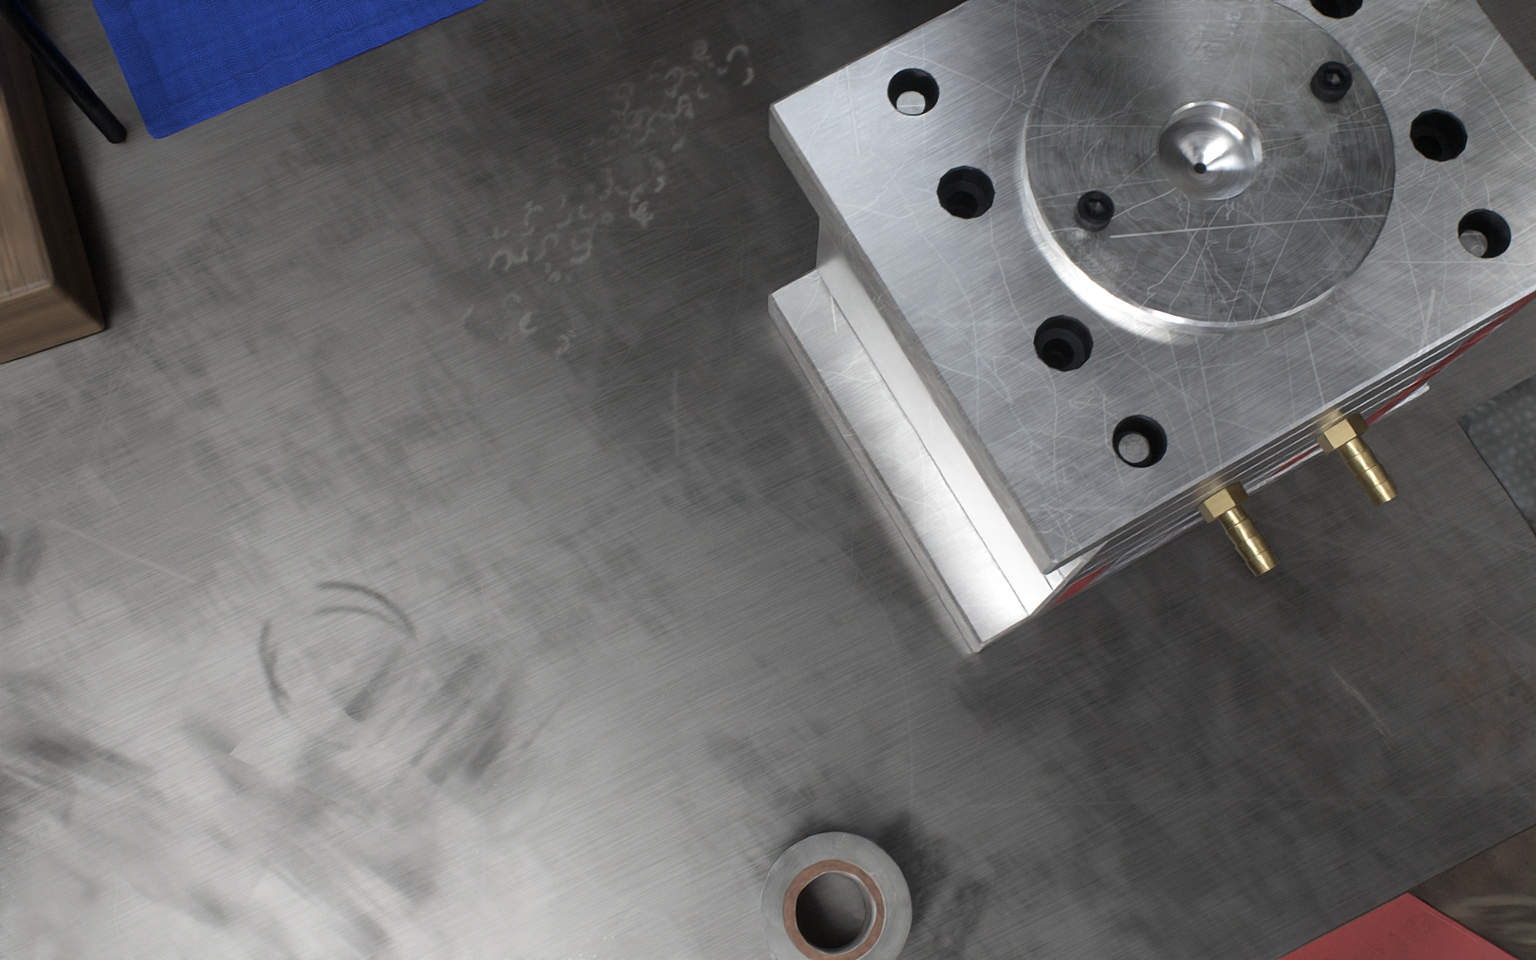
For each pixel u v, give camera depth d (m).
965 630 0.585
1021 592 0.569
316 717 0.588
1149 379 0.440
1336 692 0.590
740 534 0.603
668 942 0.569
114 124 0.630
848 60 0.649
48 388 0.617
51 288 0.577
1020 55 0.463
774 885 0.524
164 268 0.628
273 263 0.629
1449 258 0.448
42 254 0.577
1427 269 0.448
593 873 0.575
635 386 0.617
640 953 0.568
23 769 0.583
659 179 0.635
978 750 0.585
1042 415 0.438
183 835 0.578
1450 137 0.465
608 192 0.635
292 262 0.629
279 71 0.647
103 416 0.614
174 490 0.607
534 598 0.598
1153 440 0.446
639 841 0.577
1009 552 0.555
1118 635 0.595
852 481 0.608
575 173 0.637
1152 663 0.592
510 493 0.607
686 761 0.584
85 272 0.617
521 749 0.585
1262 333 0.443
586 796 0.581
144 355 0.620
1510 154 0.456
